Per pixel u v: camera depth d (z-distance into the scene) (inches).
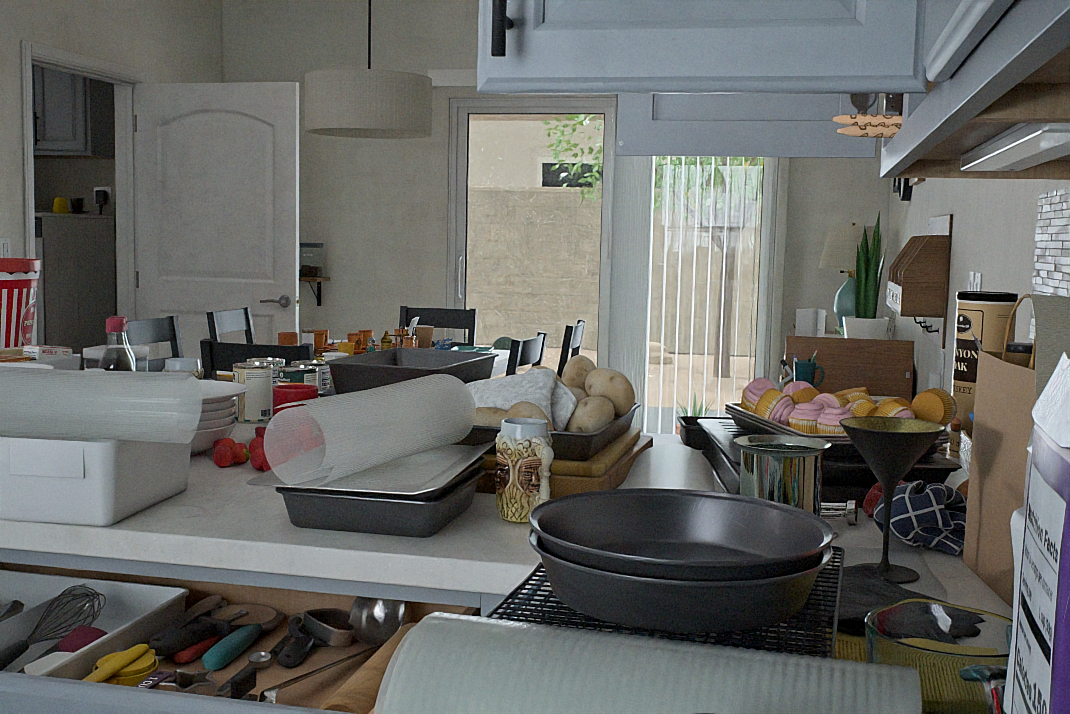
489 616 35.04
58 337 261.91
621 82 38.87
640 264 254.38
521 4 39.25
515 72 39.51
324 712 42.21
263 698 52.17
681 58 38.25
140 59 242.24
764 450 55.21
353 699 48.93
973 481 54.96
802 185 248.67
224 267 240.27
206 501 64.93
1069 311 16.69
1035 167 65.27
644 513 41.64
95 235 273.71
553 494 67.43
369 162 269.70
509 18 38.98
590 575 34.15
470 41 261.75
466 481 61.88
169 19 252.35
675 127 68.07
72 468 58.33
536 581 40.95
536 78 39.39
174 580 66.43
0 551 61.67
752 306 249.53
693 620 33.54
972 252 117.56
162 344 245.29
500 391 74.17
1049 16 20.16
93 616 62.88
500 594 55.67
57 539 59.23
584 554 34.27
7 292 90.95
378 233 270.83
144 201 242.75
